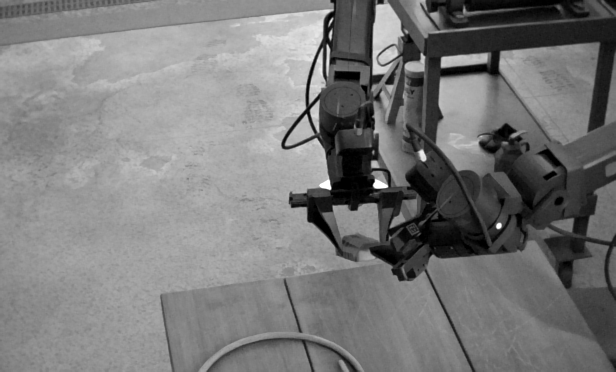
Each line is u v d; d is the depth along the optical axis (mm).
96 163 3474
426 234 1309
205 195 3322
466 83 3272
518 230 1269
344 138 1400
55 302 2908
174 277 2997
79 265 3041
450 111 3135
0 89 3889
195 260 3059
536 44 2451
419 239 1316
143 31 4259
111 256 3075
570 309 1650
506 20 2467
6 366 2699
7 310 2879
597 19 2448
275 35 4216
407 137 2931
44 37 4226
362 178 1457
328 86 1468
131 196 3320
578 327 1616
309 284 1706
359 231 3167
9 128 3661
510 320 1631
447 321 1632
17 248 3106
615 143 1246
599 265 3026
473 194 1205
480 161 2917
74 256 3075
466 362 1557
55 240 3137
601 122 2632
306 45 4143
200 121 3684
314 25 4286
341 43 1579
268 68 3992
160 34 4235
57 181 3391
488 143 2962
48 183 3382
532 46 2452
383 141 3002
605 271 1438
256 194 3325
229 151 3527
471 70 3336
